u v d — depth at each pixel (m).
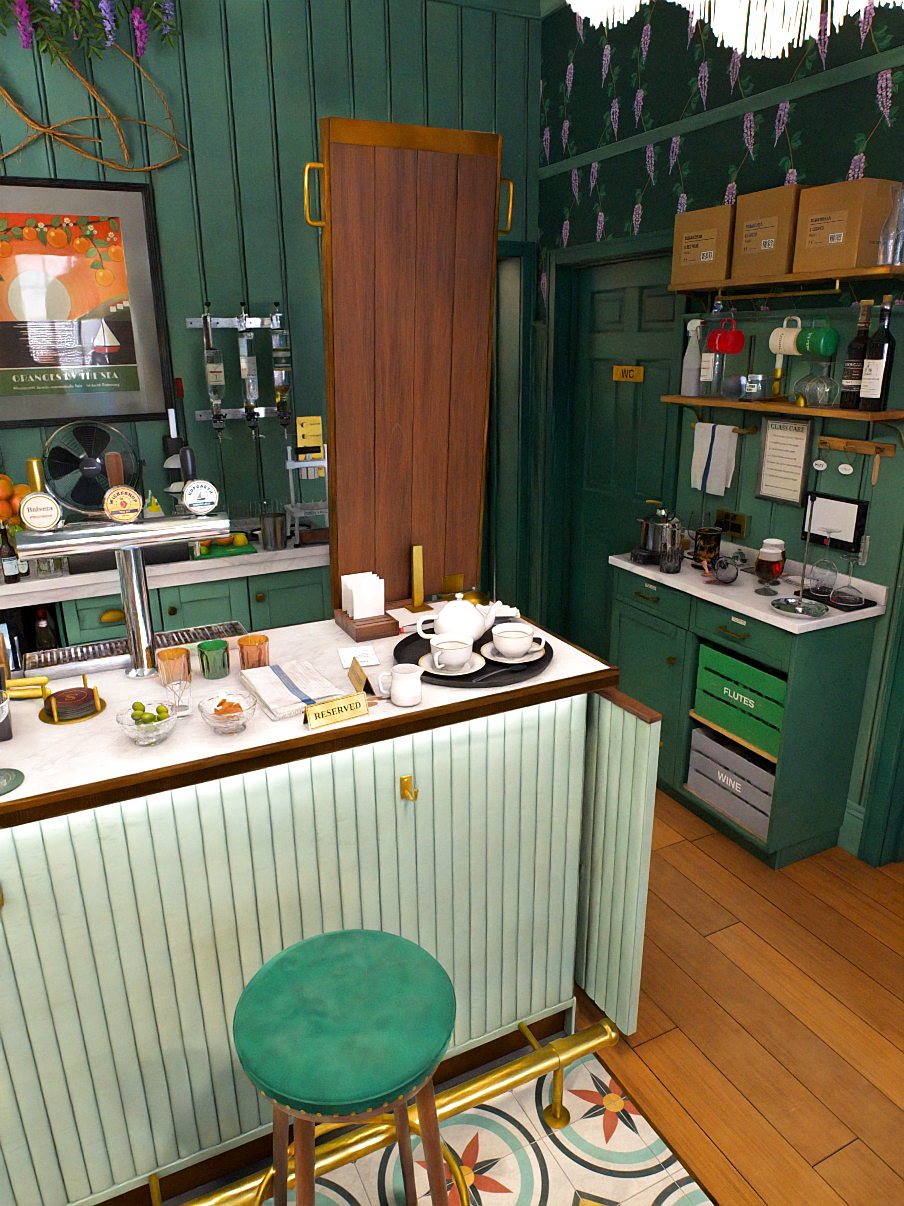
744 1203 1.662
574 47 3.504
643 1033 2.084
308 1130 1.159
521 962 1.914
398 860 1.672
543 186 3.862
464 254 1.865
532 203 3.908
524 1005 1.959
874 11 2.295
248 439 3.620
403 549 2.085
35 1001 1.401
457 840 1.724
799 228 2.413
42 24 2.828
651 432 3.599
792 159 2.617
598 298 3.800
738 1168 1.734
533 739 1.740
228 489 3.641
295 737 1.430
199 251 3.323
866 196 2.224
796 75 2.555
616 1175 1.726
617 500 3.881
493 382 4.343
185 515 1.666
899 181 2.310
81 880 1.381
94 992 1.447
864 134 2.383
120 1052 1.504
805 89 2.522
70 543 1.563
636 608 3.102
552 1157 1.768
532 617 4.561
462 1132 1.828
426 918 1.745
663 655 3.004
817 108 2.507
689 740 2.999
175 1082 1.576
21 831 1.312
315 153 3.416
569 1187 1.703
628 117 3.271
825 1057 2.002
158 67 3.081
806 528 2.747
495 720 1.680
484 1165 1.752
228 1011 1.586
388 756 1.588
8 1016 1.387
